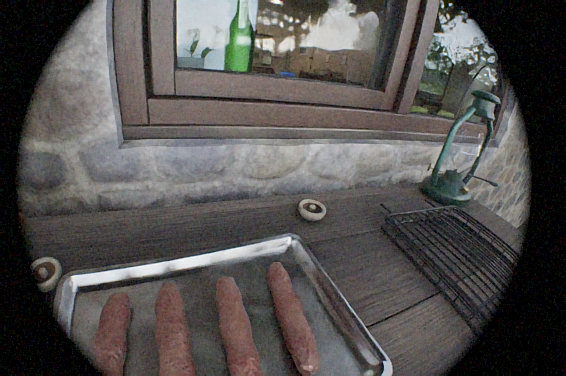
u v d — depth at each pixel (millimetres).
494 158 886
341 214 440
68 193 383
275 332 225
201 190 478
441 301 277
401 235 365
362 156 589
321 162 542
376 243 375
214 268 288
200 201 484
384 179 675
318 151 534
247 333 200
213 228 361
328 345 217
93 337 186
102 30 287
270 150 480
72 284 221
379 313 259
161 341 180
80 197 395
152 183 435
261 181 520
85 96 315
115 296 210
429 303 274
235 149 462
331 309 252
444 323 247
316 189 590
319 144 526
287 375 189
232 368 173
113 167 378
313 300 264
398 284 301
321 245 356
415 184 613
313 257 302
